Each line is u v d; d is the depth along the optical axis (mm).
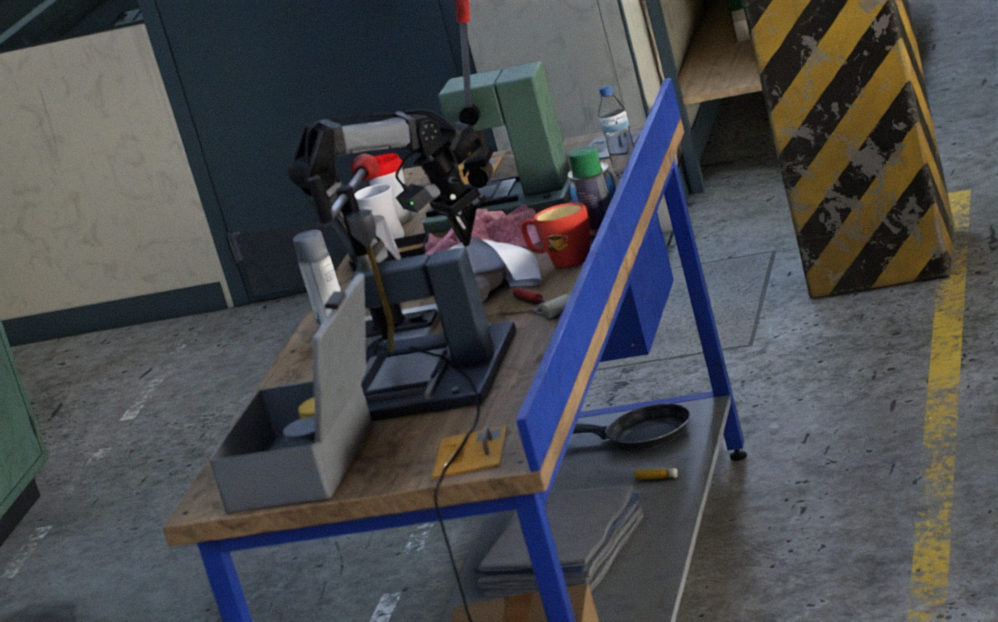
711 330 6042
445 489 4255
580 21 7673
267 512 4342
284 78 7937
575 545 5355
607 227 4987
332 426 4384
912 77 6789
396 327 4982
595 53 7705
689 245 5966
